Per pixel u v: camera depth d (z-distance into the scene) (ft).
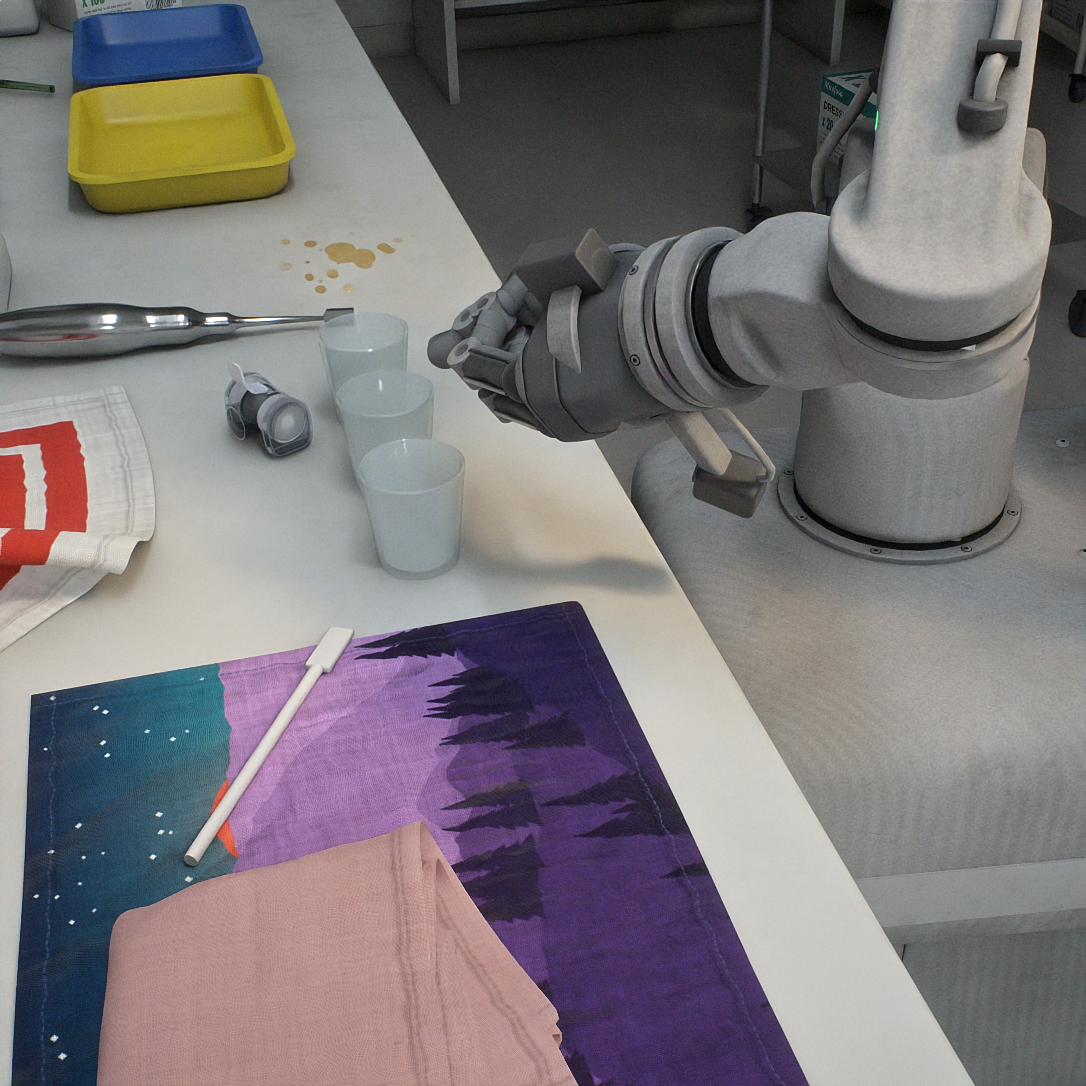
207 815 1.569
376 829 1.547
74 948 1.422
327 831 1.547
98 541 1.871
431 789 1.597
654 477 2.559
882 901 2.066
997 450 2.191
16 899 1.481
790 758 1.933
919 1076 1.283
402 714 1.704
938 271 1.285
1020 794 1.975
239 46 4.102
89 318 2.457
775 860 1.502
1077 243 8.574
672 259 1.516
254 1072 1.232
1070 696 1.984
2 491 2.138
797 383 1.505
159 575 1.960
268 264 2.847
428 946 1.336
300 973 1.316
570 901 1.458
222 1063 1.237
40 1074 1.302
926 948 2.468
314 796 1.592
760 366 1.490
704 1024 1.330
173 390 2.410
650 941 1.413
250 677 1.768
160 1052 1.240
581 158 12.058
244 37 3.987
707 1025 1.329
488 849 1.520
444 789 1.597
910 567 2.227
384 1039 1.257
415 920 1.353
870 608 2.150
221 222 3.040
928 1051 1.305
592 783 1.599
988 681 2.004
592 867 1.495
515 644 1.811
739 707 1.705
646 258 1.553
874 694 1.988
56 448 2.247
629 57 14.543
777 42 14.883
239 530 2.049
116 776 1.626
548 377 1.621
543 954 1.402
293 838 1.539
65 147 3.471
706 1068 1.291
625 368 1.578
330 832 1.545
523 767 1.623
